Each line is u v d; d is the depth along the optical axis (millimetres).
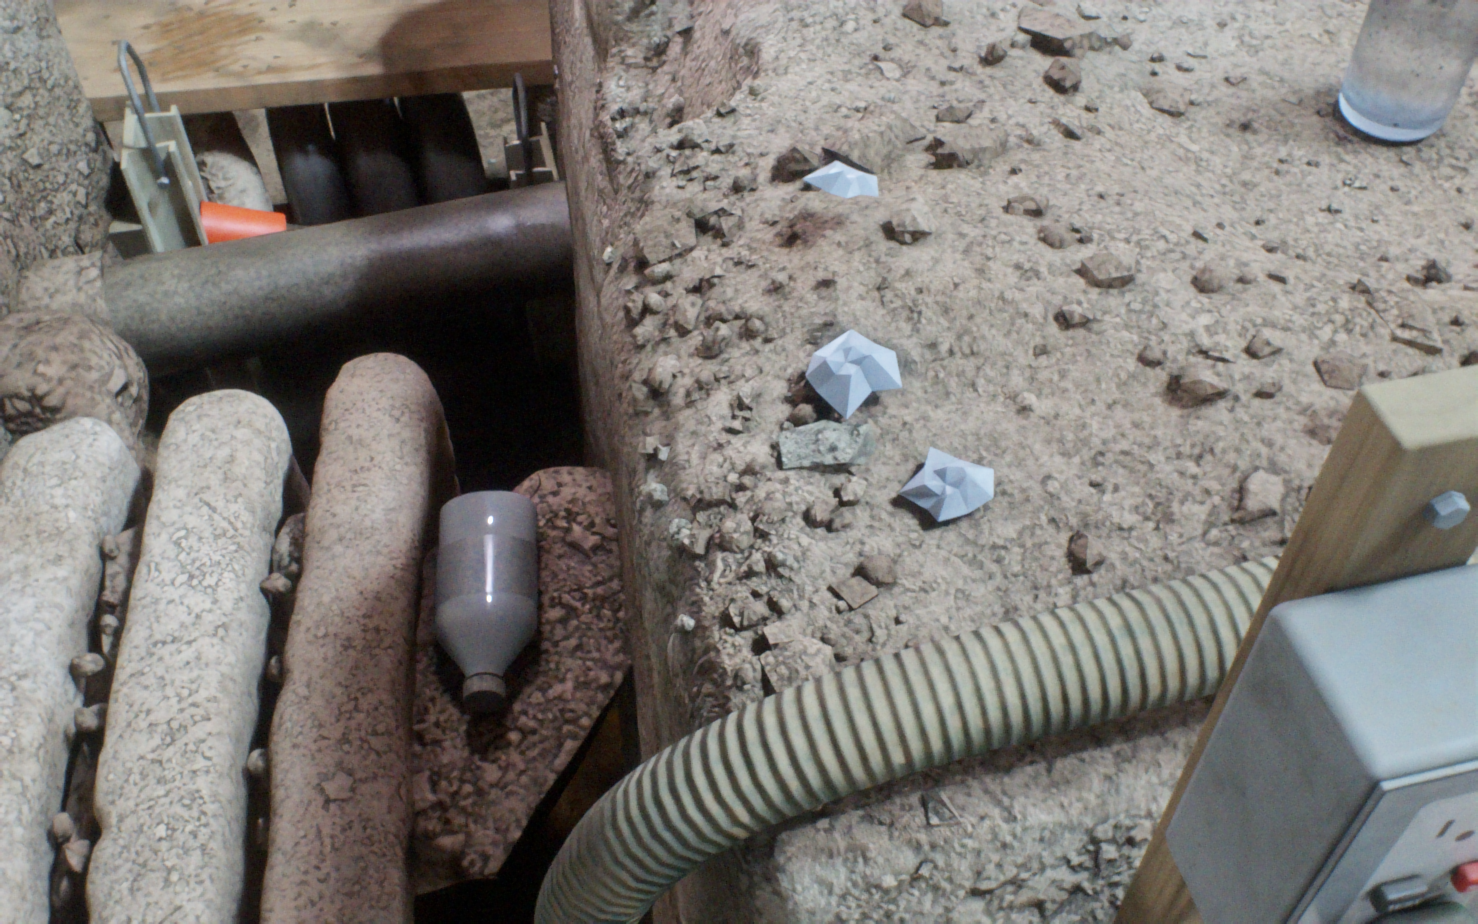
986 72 891
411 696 1201
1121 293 694
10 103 1518
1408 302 664
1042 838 576
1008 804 573
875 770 543
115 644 1236
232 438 1334
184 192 1683
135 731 1116
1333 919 372
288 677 1165
